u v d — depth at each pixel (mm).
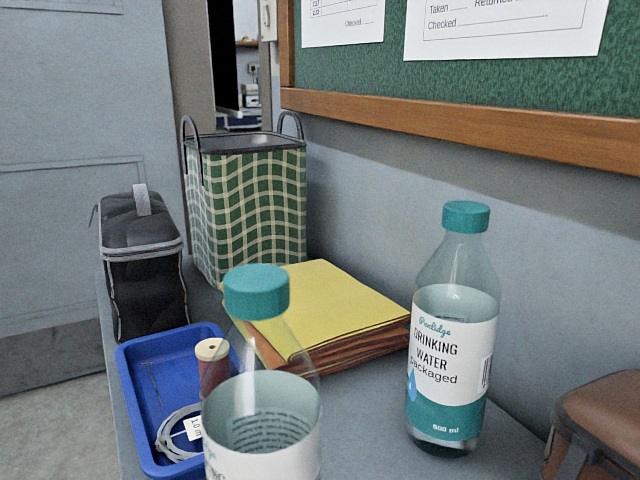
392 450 397
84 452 1509
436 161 498
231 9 1836
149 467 345
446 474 375
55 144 1573
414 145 527
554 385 410
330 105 623
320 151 735
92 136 1614
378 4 516
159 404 447
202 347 438
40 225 1629
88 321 1805
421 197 530
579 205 363
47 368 1792
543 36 347
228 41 1930
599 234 352
